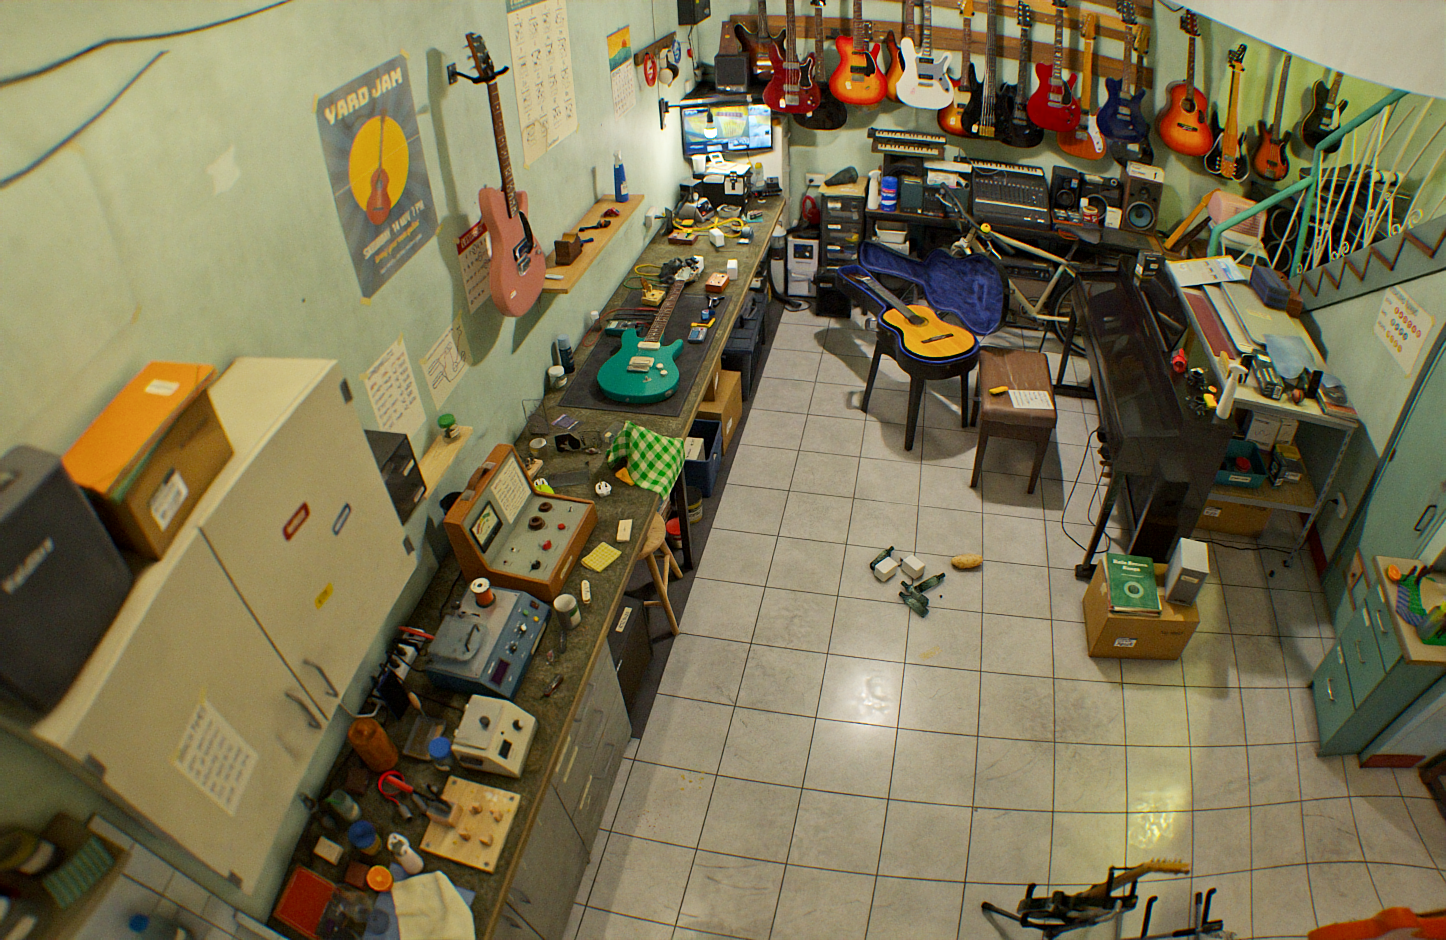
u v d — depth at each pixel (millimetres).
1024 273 4631
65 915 828
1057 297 4348
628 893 2421
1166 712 2793
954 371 3667
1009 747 2769
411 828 1790
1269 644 2958
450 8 1930
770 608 3328
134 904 1086
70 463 945
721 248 4045
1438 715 2046
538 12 2460
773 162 4636
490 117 2345
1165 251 4248
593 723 2379
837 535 3622
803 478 3913
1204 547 2805
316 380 1361
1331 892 2001
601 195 3403
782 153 4608
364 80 1664
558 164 2920
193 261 1263
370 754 1850
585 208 3255
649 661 3105
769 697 3004
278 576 1295
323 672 1393
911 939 2243
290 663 1336
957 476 3882
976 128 4163
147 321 1164
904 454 4018
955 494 3789
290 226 1555
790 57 4040
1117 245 4252
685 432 2932
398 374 2124
